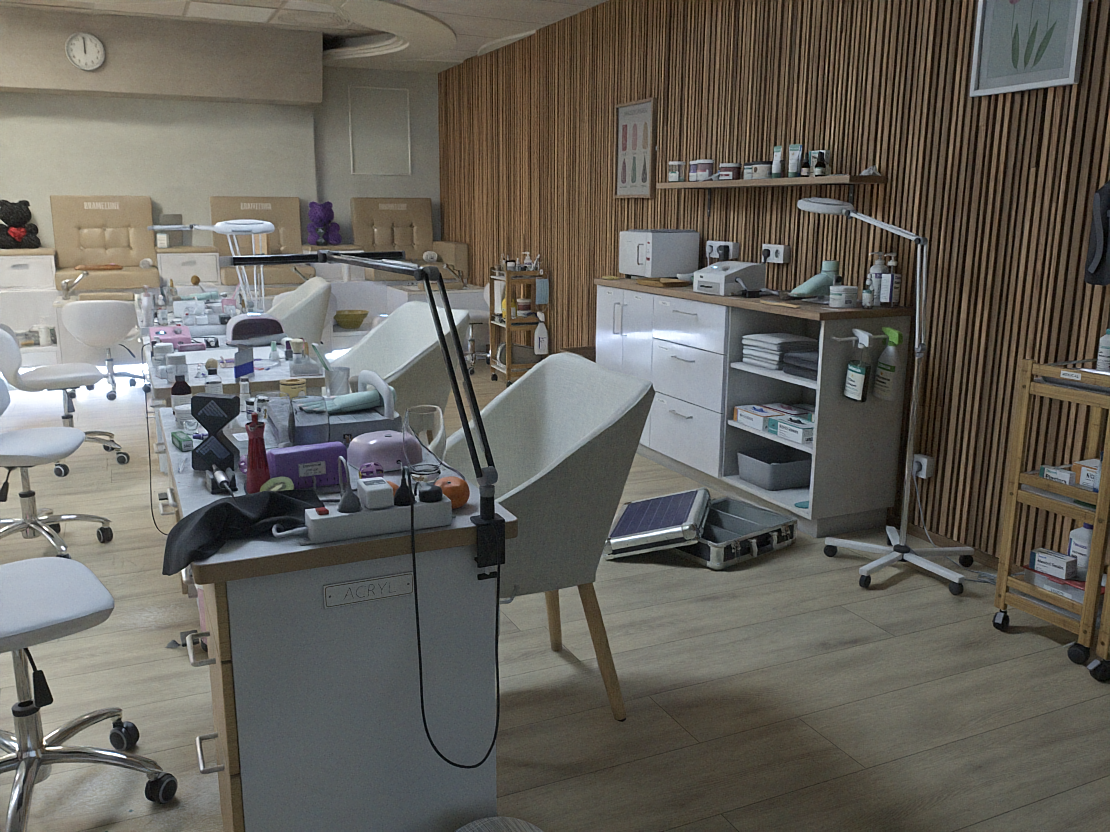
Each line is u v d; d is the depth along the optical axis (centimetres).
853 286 364.3
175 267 747.8
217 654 151.4
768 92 433.0
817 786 211.5
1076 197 300.1
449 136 840.0
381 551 149.0
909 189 362.4
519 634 286.2
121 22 690.4
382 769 161.9
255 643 148.1
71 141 740.6
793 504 377.6
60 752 199.1
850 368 351.4
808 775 215.6
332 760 157.6
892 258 360.2
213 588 146.1
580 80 602.4
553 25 629.9
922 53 349.8
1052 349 311.2
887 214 372.6
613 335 494.4
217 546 144.1
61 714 240.3
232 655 147.0
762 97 436.5
